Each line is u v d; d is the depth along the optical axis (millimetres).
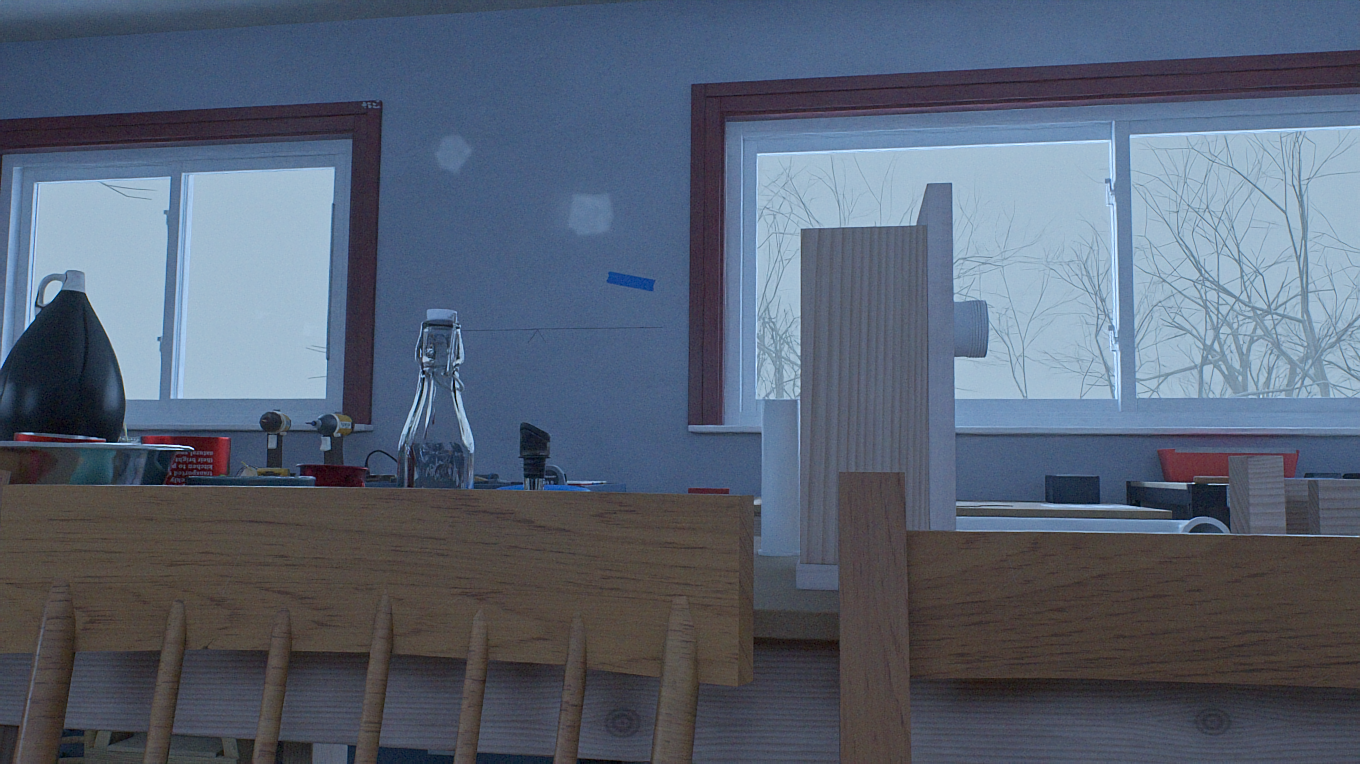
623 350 3132
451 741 679
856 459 710
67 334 1302
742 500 516
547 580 564
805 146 3195
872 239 721
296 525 597
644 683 661
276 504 598
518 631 567
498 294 3212
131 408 3498
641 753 658
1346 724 594
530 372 3174
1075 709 618
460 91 3289
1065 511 2270
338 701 694
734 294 3147
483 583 575
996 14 3032
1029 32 3012
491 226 3235
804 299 725
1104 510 2257
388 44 3344
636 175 3171
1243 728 602
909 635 520
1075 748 616
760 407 3151
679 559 527
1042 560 529
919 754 630
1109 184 3011
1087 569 528
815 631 608
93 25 3436
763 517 996
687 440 3077
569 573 558
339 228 3387
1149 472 2859
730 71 3150
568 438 3137
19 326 3595
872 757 494
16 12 3343
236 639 593
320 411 3336
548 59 3250
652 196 3157
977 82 3006
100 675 724
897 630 508
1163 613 522
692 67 3171
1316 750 595
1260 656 514
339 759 1262
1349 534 721
